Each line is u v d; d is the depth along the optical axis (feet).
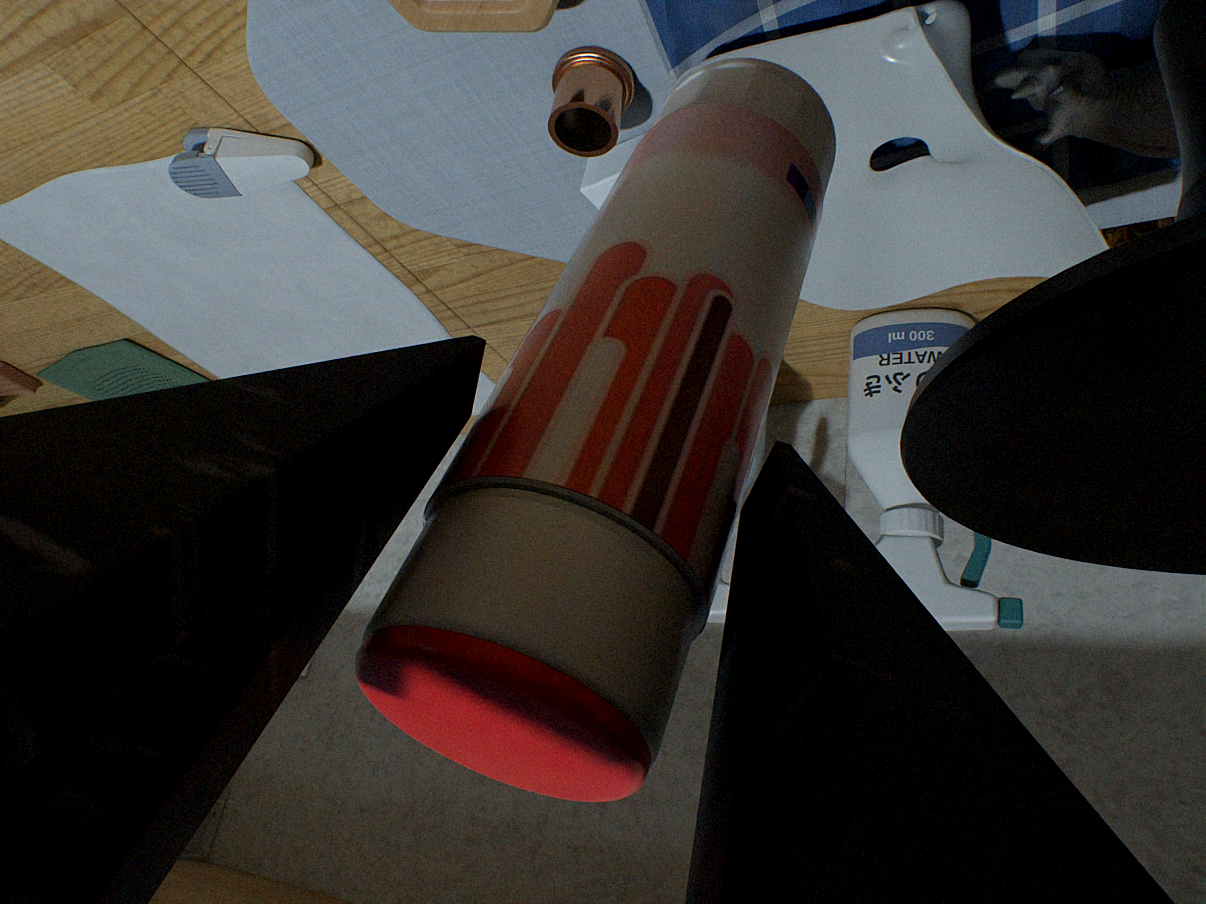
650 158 0.369
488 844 2.108
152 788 0.193
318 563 0.228
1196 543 0.413
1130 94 0.953
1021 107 1.164
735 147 0.362
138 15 1.412
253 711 0.219
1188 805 1.493
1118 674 1.628
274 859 2.410
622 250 0.317
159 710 0.202
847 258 1.301
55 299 2.407
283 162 1.616
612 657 0.220
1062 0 1.019
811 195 0.382
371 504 0.240
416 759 2.329
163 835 0.198
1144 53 1.043
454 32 1.206
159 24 1.421
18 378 2.928
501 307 2.056
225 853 2.508
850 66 1.082
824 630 0.183
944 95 1.021
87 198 1.916
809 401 2.237
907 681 0.174
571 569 0.228
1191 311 0.258
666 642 0.238
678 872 1.857
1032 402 0.319
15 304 2.479
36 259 2.210
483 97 1.309
